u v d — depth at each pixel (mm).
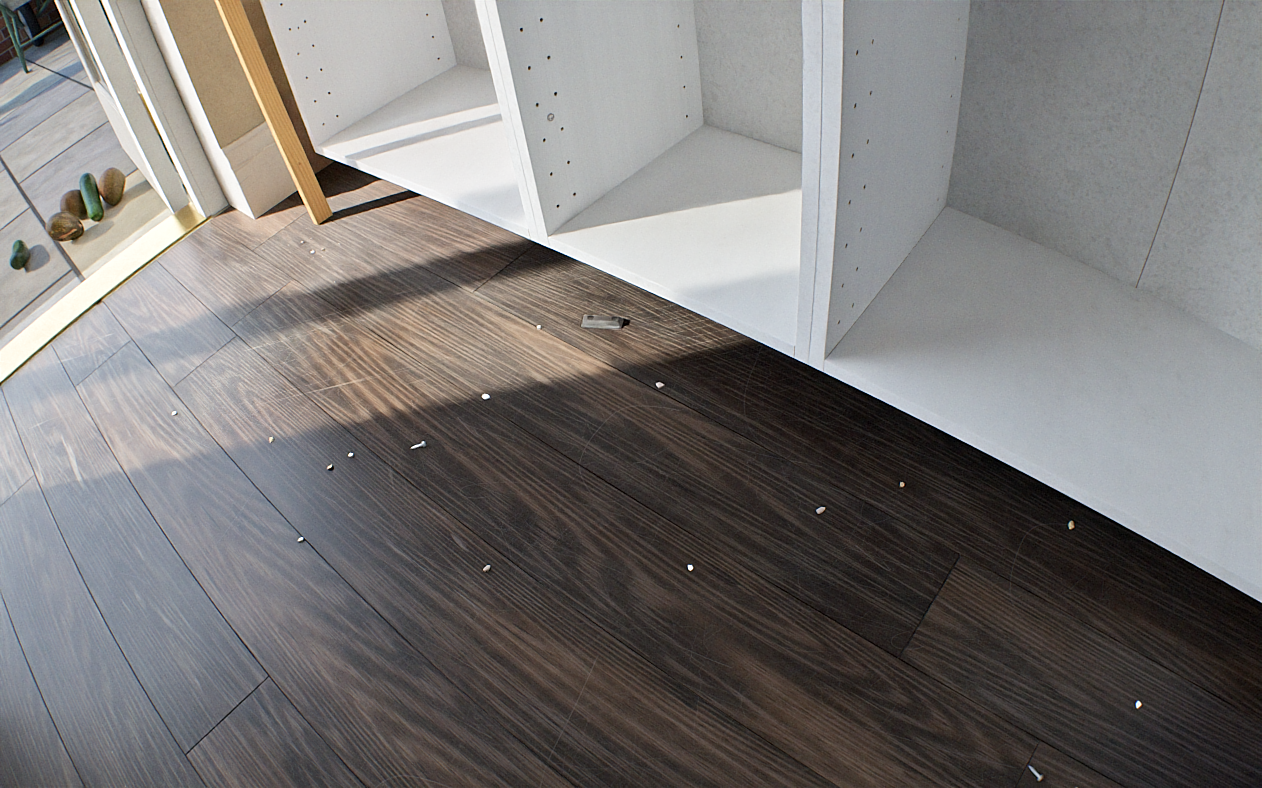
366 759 651
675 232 959
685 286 886
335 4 1183
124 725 686
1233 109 564
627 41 930
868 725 613
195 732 679
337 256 1210
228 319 1145
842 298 747
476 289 1094
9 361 1190
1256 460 598
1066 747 553
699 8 992
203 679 722
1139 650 595
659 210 996
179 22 1061
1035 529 711
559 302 1048
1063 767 542
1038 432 677
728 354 940
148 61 1139
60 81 2665
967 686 617
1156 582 637
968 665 630
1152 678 572
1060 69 694
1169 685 562
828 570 726
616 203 1020
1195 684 554
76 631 776
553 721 662
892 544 732
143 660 743
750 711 642
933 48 679
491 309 1058
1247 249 639
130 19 1071
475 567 786
